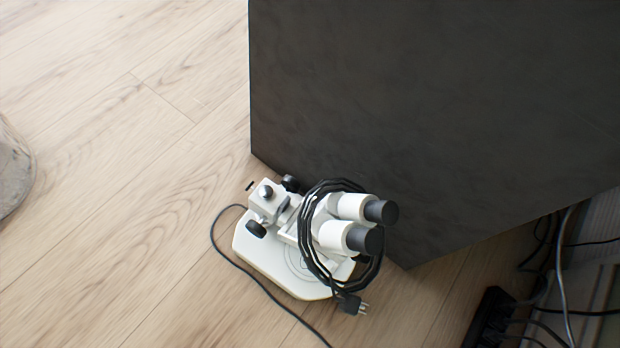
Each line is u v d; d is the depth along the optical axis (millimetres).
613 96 252
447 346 677
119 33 878
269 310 656
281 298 668
